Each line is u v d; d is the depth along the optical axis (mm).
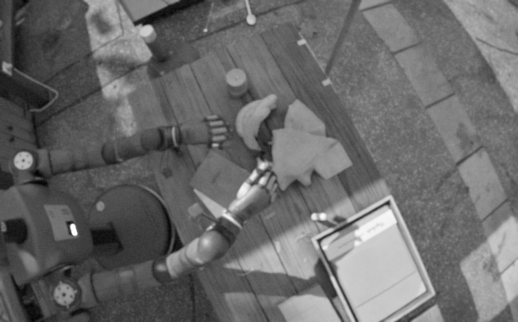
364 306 842
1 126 1404
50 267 661
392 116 1827
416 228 1680
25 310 1356
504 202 1709
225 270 887
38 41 1996
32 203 701
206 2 2018
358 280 859
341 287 867
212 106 995
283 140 922
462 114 1835
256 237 908
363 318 833
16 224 615
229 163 951
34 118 1848
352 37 1949
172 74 1022
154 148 760
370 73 1890
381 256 872
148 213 1452
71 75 1913
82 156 873
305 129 975
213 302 866
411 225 1685
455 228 1674
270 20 1977
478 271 1610
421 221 1688
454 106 1847
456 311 1560
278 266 889
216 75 1019
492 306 1552
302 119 977
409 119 1823
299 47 1041
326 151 959
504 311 1538
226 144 762
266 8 2000
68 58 1945
